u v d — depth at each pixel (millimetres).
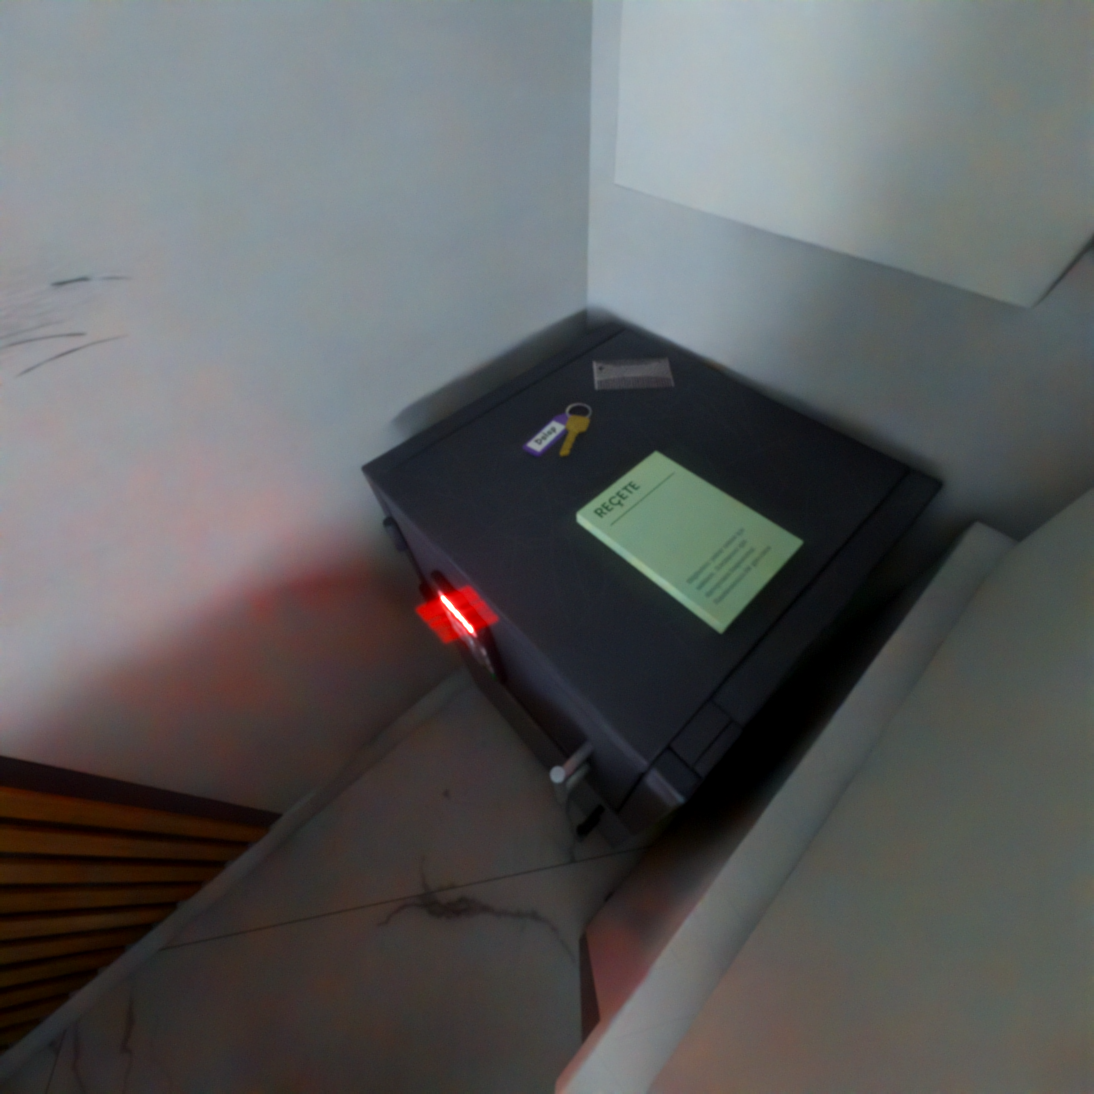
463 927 837
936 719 244
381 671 828
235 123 310
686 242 481
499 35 384
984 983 110
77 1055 768
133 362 347
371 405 503
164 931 819
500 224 482
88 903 643
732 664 325
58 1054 770
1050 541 294
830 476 422
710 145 336
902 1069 112
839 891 199
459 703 1073
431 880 880
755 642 334
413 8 338
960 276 276
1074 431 342
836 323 420
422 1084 728
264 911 867
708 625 344
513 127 434
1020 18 212
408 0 333
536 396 514
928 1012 117
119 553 418
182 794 656
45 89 254
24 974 638
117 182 291
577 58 437
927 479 413
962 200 258
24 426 327
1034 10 208
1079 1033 86
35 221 278
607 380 521
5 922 563
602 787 487
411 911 855
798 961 186
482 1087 722
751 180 329
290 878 894
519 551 392
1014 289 263
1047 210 238
